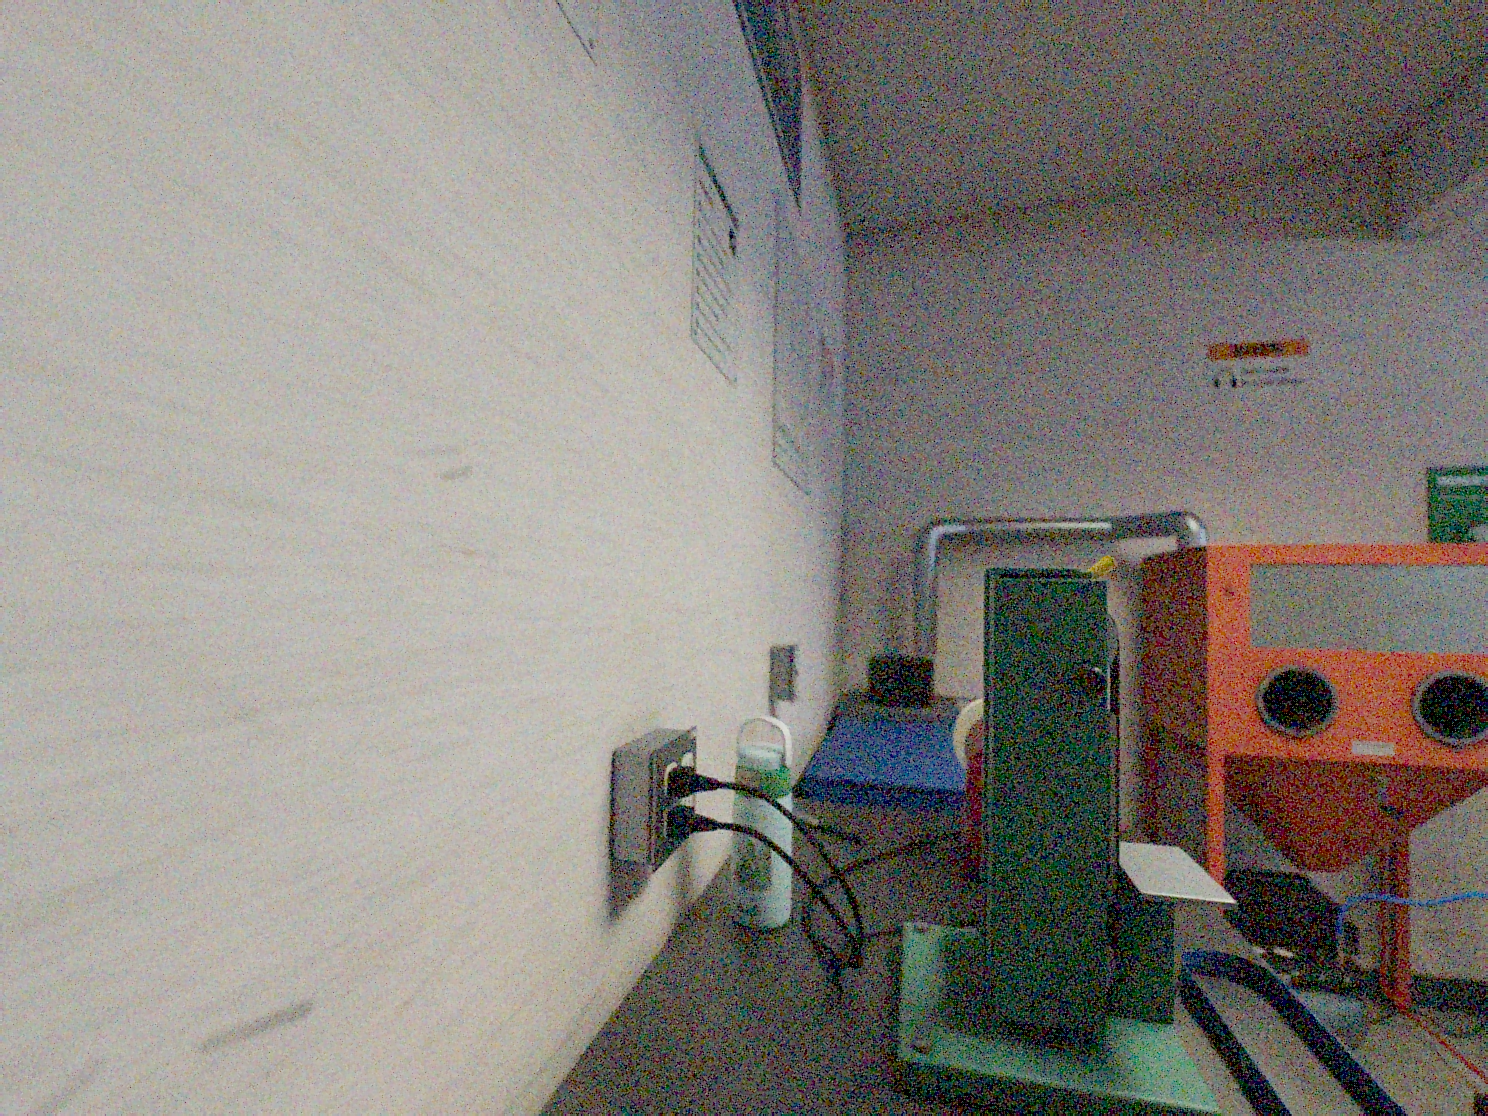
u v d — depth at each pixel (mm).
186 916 258
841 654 2510
